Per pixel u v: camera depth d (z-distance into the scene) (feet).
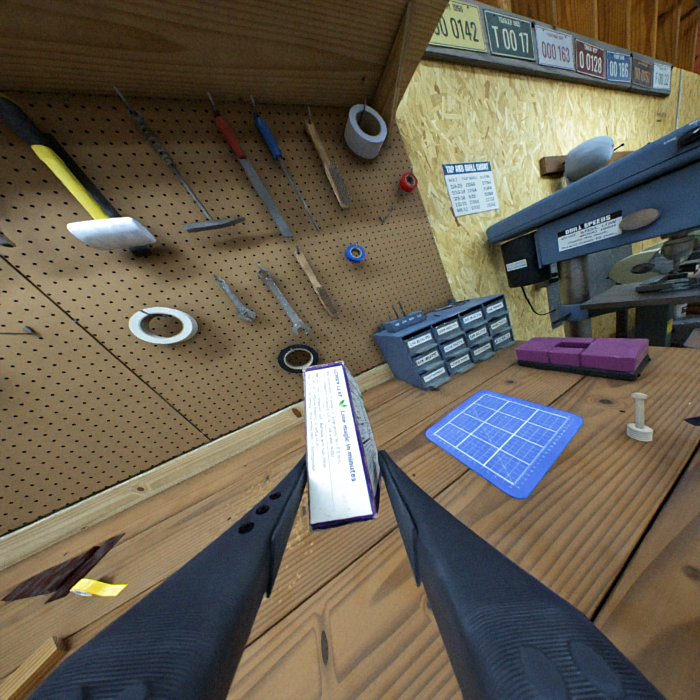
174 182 1.331
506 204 2.719
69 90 1.098
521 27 2.256
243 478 1.422
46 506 1.341
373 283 2.035
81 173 1.167
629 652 0.439
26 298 1.163
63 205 1.161
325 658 0.559
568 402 1.162
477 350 2.005
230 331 1.601
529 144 2.706
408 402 1.703
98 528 1.392
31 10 0.846
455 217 2.409
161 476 1.559
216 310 1.541
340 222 1.804
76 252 1.210
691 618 0.454
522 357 1.627
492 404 1.337
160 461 1.556
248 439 1.776
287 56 1.246
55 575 1.113
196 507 1.289
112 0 0.882
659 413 0.931
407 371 1.870
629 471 0.753
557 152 2.967
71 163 1.147
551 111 2.772
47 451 1.300
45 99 1.078
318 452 0.253
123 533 1.260
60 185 1.145
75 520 1.398
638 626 0.464
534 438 0.999
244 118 1.420
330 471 0.237
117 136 1.200
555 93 2.748
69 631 0.827
